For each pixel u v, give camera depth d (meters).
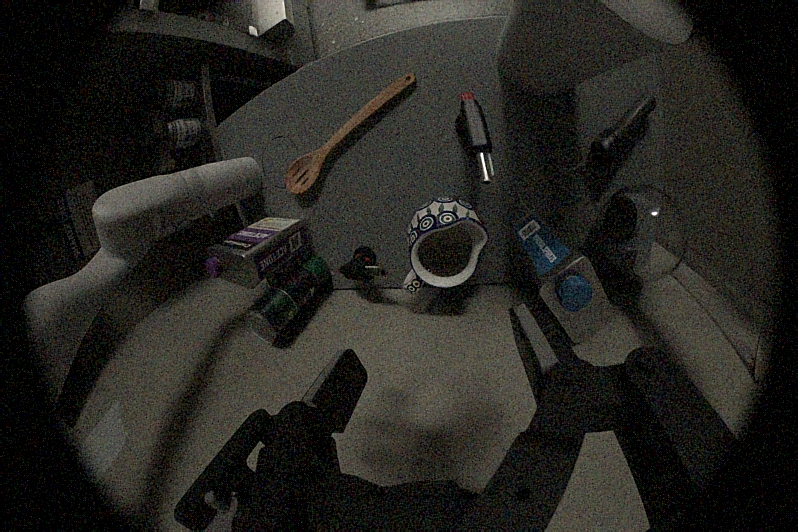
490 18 0.180
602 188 0.260
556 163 0.268
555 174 0.276
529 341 0.058
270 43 0.557
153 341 0.383
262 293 0.544
